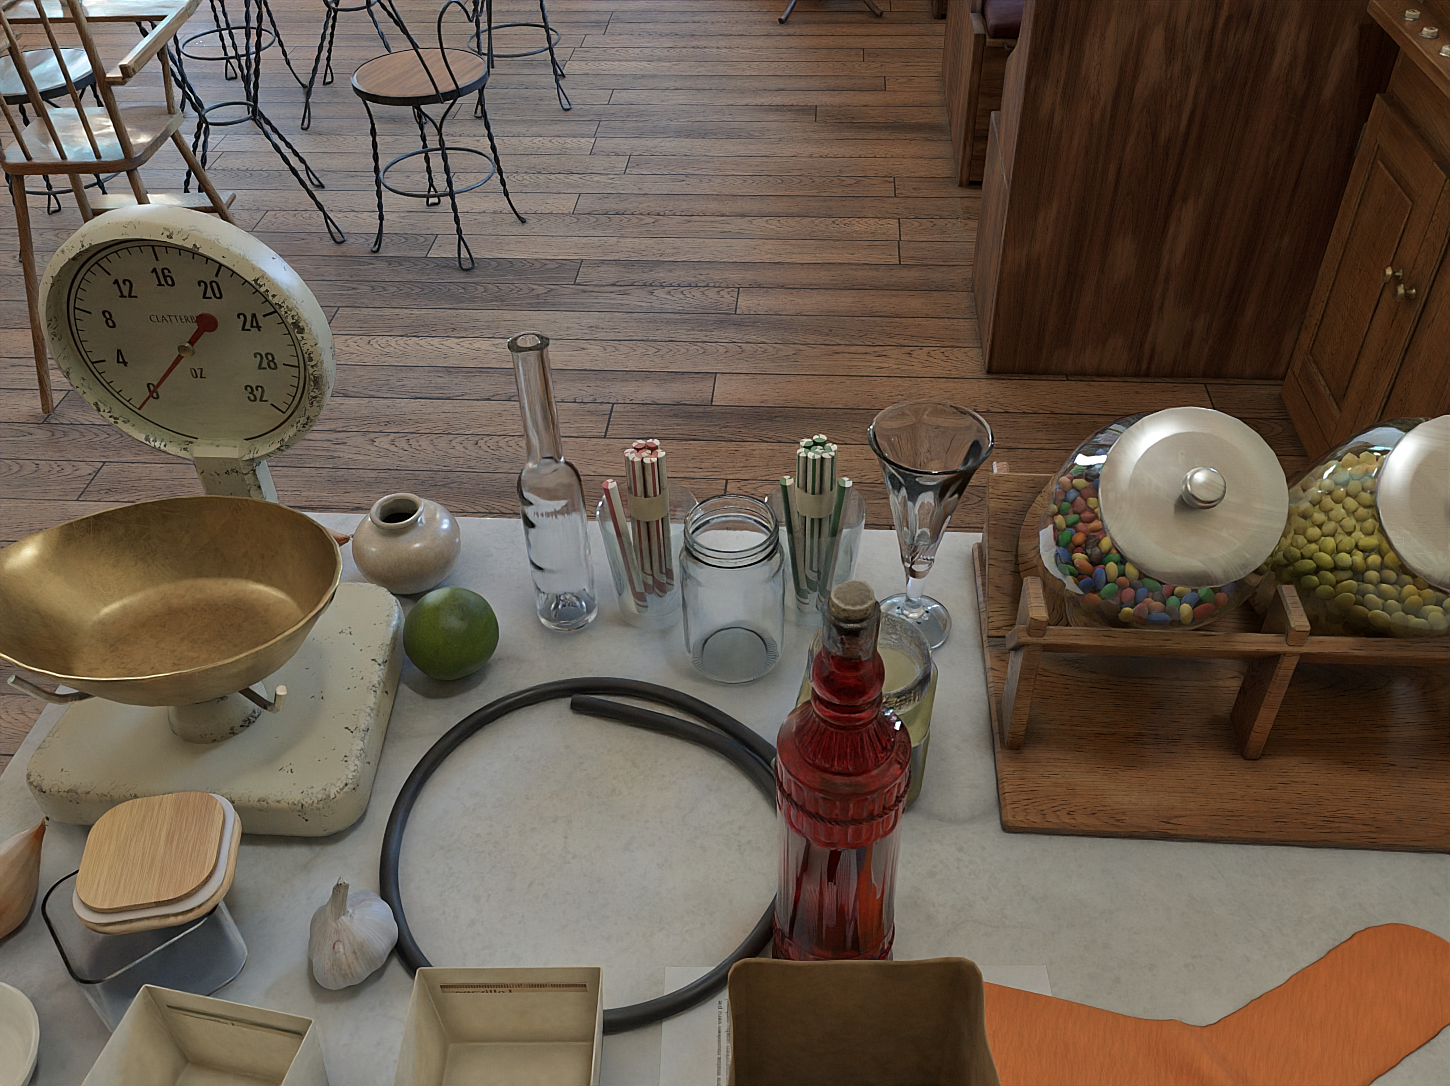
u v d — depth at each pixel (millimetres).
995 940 790
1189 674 942
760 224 3496
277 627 856
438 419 2811
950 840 848
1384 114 2296
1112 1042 735
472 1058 738
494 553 1084
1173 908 805
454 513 2556
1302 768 872
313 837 862
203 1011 701
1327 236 2615
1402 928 788
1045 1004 754
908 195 3612
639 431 2758
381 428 2790
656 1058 737
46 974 787
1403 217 2209
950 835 851
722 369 2940
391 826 852
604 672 974
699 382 2900
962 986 631
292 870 842
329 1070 736
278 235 3513
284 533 866
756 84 4285
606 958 787
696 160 3827
